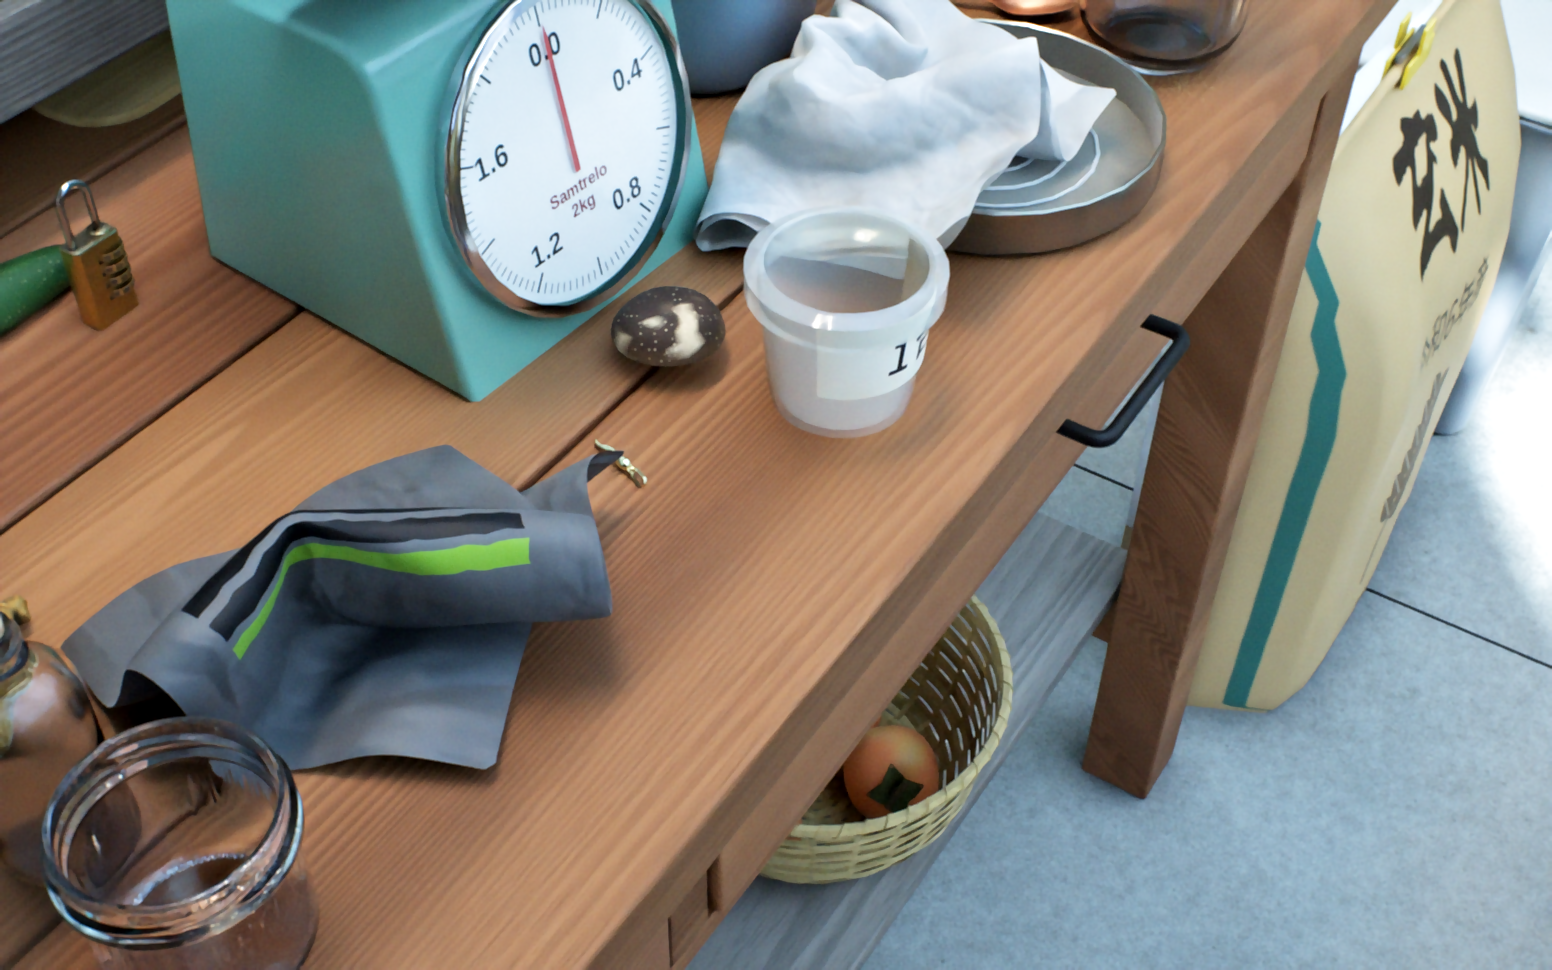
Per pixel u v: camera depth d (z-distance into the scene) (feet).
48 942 1.672
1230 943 4.660
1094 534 5.723
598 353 2.295
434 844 1.756
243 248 2.347
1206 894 4.766
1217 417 4.020
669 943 2.173
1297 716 5.203
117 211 2.500
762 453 2.165
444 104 2.041
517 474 2.132
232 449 2.156
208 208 2.345
